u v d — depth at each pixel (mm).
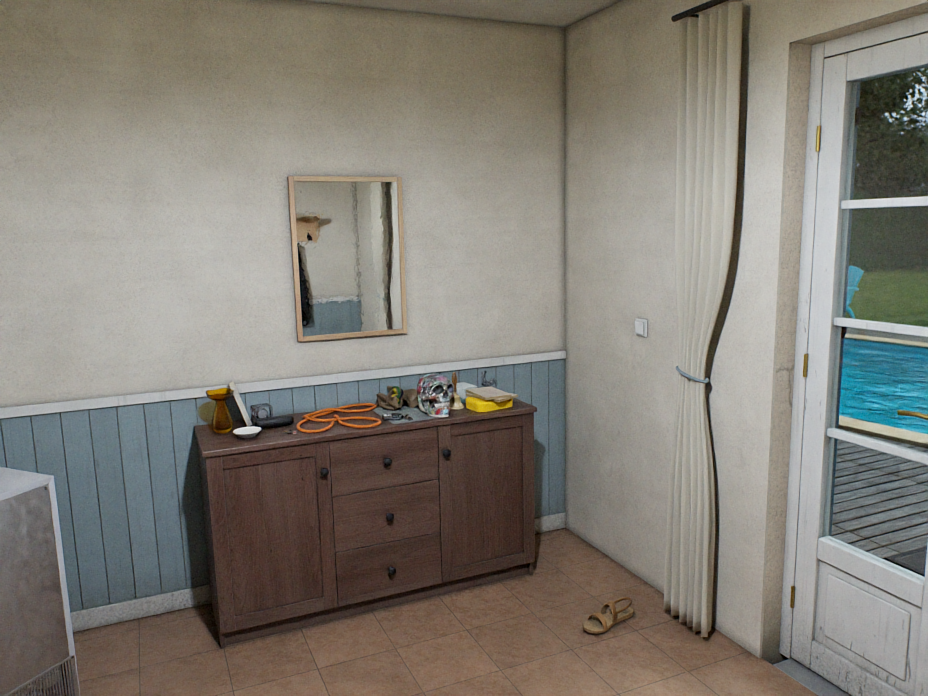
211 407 3081
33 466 2842
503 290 3567
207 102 2913
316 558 2935
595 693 2518
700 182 2625
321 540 2924
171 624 3026
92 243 2820
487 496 3216
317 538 2925
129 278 2890
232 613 2820
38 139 2700
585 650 2774
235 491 2765
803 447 2551
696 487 2787
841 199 2346
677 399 2861
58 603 2315
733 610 2800
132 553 3037
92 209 2804
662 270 3005
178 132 2886
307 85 3059
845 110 2298
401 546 3072
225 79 2928
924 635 2202
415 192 3315
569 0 3073
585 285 3533
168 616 3090
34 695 2253
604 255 3368
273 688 2586
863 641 2408
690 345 2784
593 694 2513
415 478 3053
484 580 3300
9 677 2178
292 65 3023
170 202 2911
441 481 3105
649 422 3172
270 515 2833
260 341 3131
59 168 2740
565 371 3771
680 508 2888
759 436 2603
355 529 2977
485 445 3175
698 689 2527
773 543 2643
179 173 2909
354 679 2627
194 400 3050
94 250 2826
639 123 3057
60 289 2798
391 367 3389
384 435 2969
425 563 3130
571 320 3675
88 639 2928
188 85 2877
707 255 2641
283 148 3056
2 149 2660
